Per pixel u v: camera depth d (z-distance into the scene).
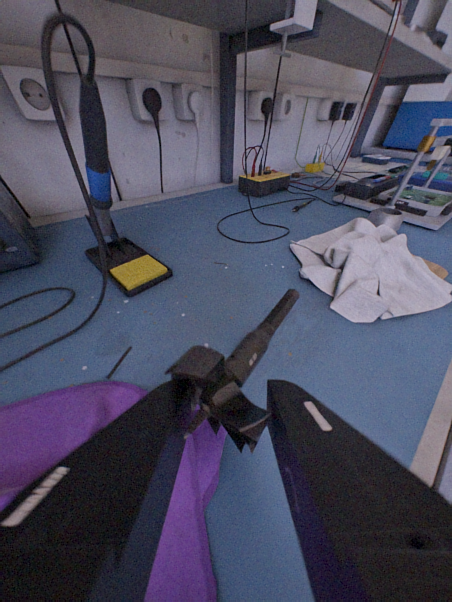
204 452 0.140
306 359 0.202
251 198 0.578
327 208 0.528
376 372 0.193
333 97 0.852
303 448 0.062
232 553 0.112
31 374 0.185
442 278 0.302
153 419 0.076
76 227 0.416
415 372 0.194
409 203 0.473
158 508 0.058
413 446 0.150
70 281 0.286
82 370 0.189
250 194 0.593
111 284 0.283
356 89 0.942
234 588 0.104
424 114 1.021
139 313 0.243
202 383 0.114
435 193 0.540
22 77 0.332
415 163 0.414
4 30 0.326
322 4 0.331
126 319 0.236
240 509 0.125
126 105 0.467
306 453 0.061
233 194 0.603
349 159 1.132
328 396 0.176
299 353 0.207
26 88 0.350
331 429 0.071
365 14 0.379
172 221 0.448
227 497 0.128
